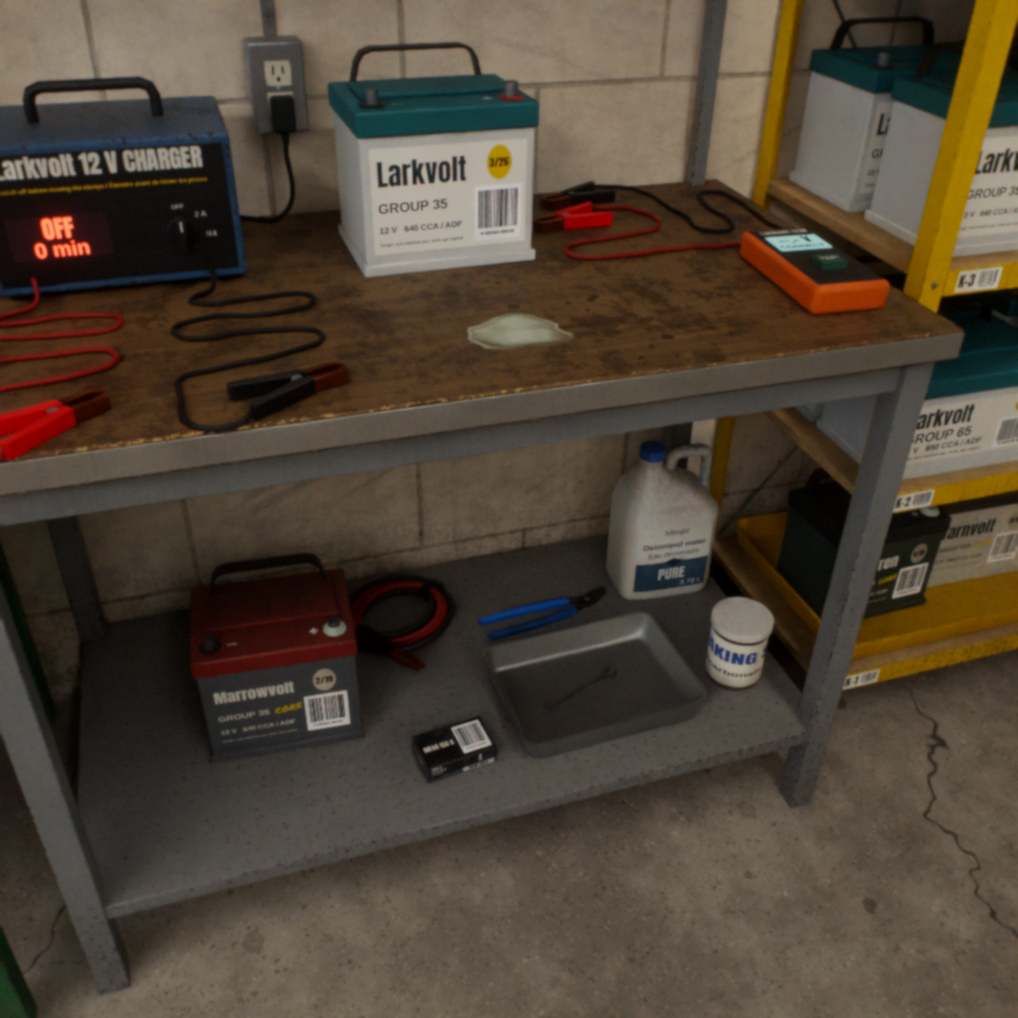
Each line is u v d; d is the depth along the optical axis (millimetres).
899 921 1503
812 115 1586
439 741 1505
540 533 1981
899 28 1634
